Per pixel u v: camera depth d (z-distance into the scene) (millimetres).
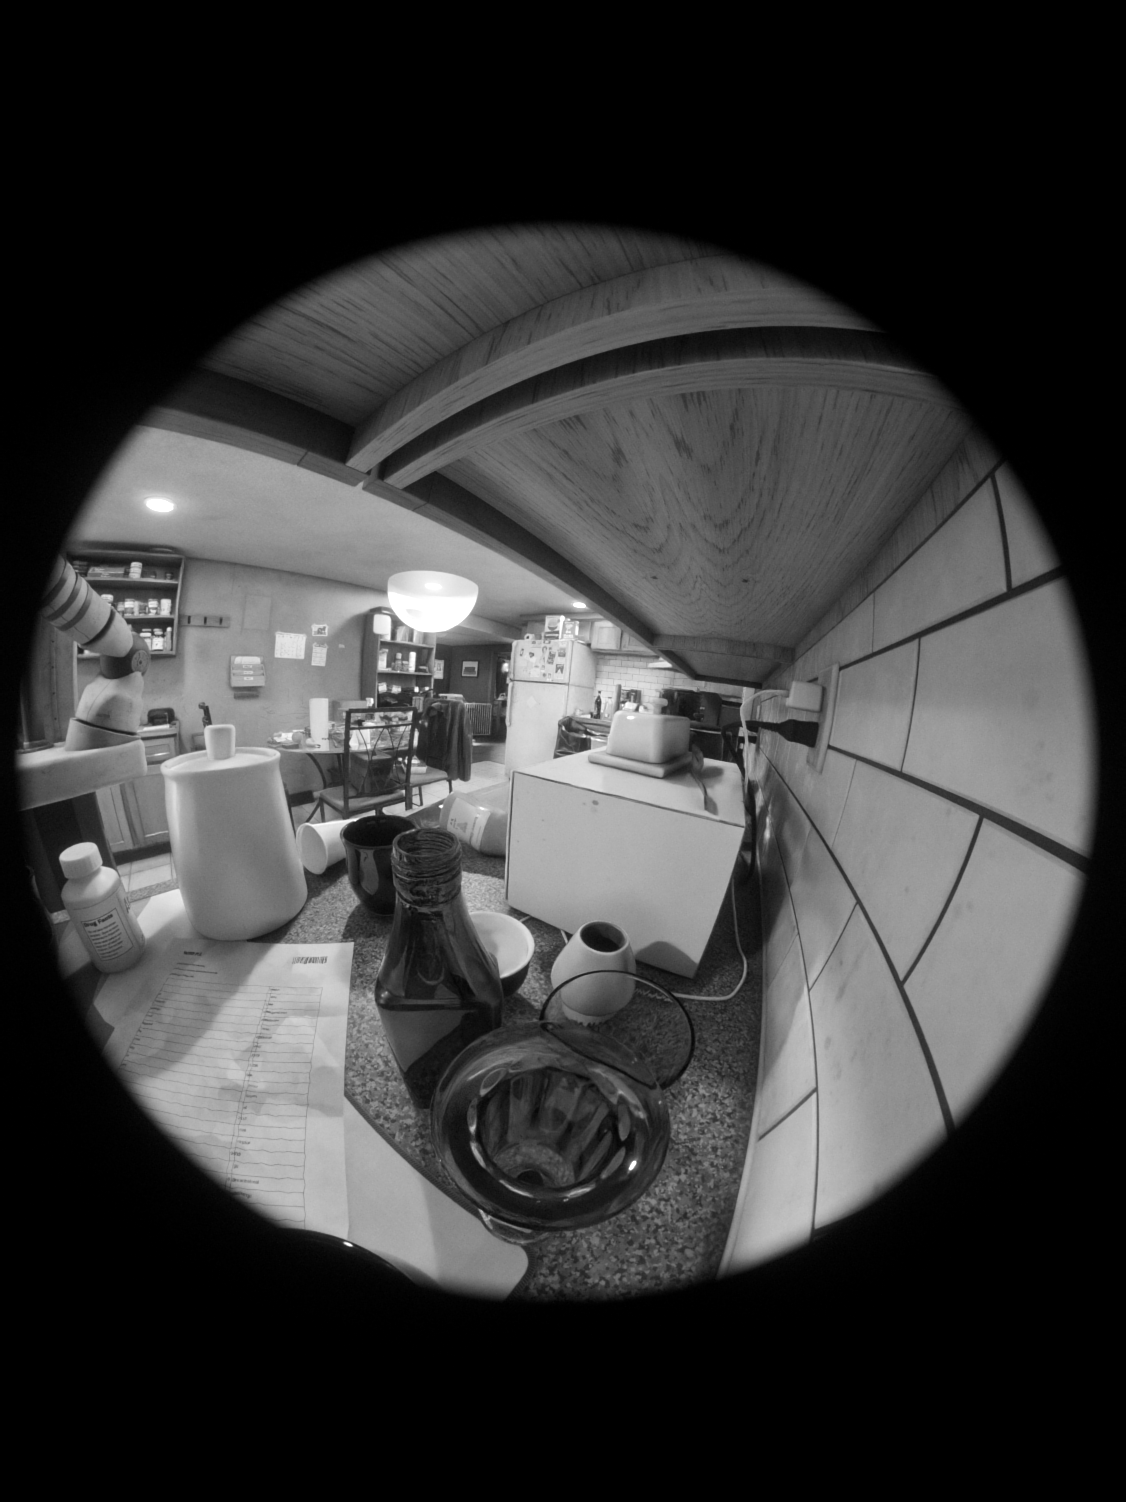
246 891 222
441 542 1840
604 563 306
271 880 248
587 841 301
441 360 73
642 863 276
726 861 239
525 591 2952
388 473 129
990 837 54
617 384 71
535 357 61
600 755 398
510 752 3822
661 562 281
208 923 198
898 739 132
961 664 76
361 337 52
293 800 2554
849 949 131
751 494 145
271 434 75
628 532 231
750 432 96
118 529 651
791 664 538
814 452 93
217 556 1445
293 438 84
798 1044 136
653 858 271
